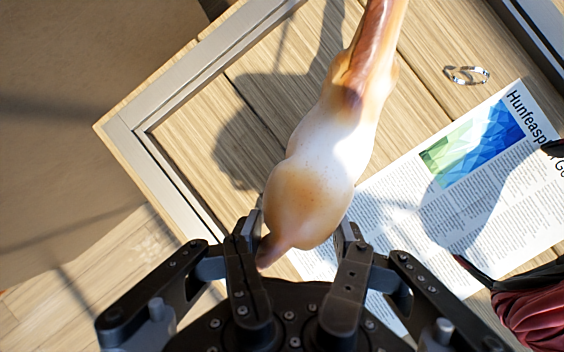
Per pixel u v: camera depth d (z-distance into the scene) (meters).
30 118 0.322
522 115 0.249
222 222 0.273
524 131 0.250
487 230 0.256
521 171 0.251
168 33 0.353
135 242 1.015
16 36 0.236
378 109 0.145
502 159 0.252
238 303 0.086
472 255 0.258
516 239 0.255
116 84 0.370
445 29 0.251
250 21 0.250
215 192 0.272
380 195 0.261
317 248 0.267
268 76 0.263
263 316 0.082
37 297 1.052
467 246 0.258
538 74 0.247
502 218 0.254
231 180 0.270
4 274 0.685
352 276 0.104
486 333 0.086
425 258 0.261
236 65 0.264
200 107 0.269
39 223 0.572
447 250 0.259
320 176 0.138
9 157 0.353
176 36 0.367
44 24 0.243
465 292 0.260
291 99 0.263
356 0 0.255
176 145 0.272
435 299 0.100
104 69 0.333
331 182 0.138
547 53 0.235
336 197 0.139
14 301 1.059
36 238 0.627
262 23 0.254
